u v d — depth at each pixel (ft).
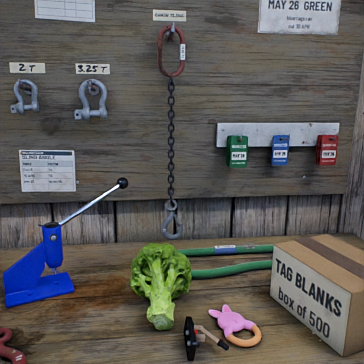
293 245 2.645
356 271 2.272
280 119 3.568
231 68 3.382
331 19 3.391
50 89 3.216
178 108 3.408
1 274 3.051
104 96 3.143
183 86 3.364
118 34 3.179
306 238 2.769
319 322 2.293
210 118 3.472
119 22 3.156
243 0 3.248
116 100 3.315
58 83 3.213
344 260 2.417
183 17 3.214
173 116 3.258
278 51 3.401
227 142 3.447
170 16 3.198
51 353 2.152
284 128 3.541
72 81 3.224
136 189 3.548
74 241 3.713
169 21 3.209
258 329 2.314
